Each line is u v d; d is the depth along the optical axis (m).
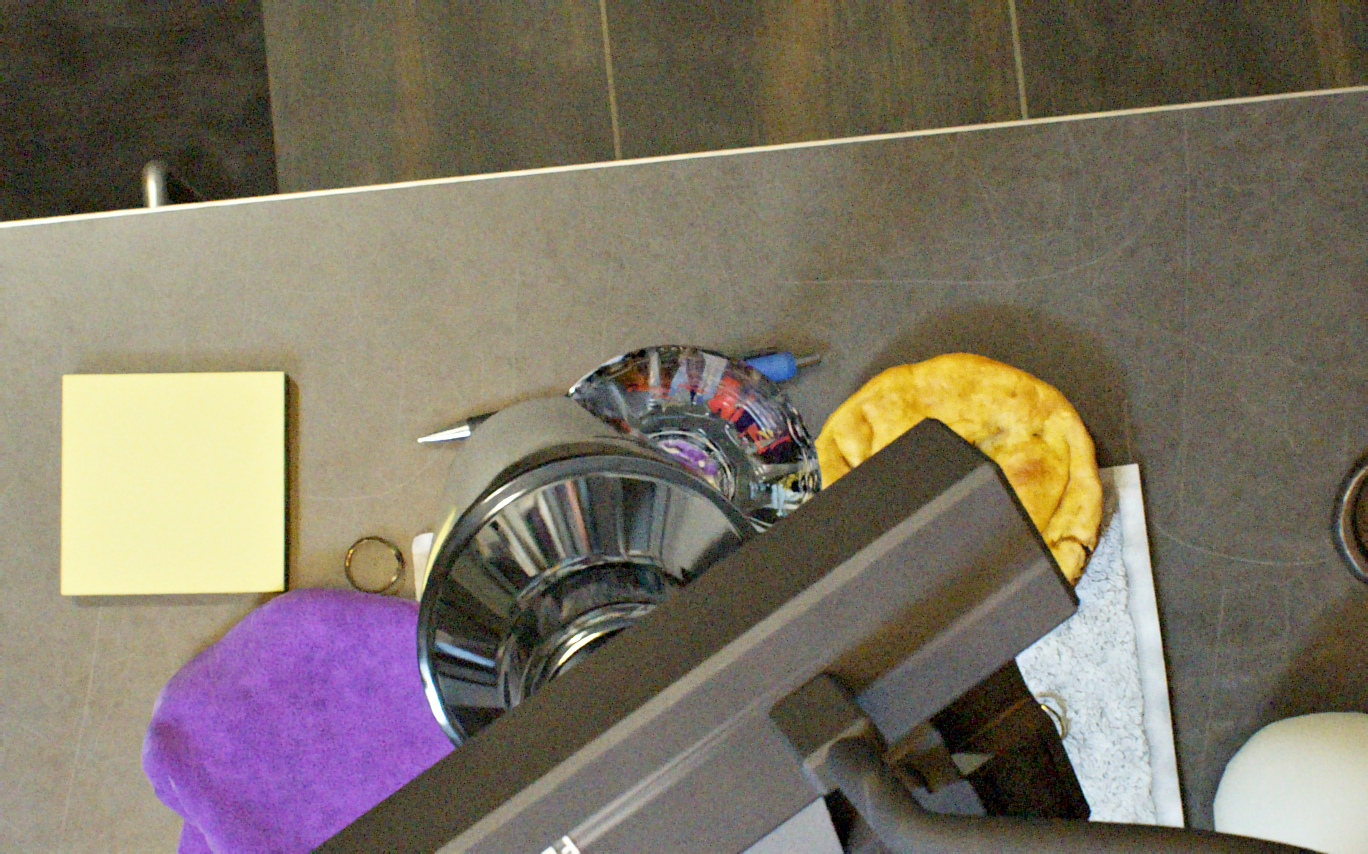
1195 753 0.823
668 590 0.452
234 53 1.779
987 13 1.785
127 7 1.781
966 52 1.782
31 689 0.824
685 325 0.836
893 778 0.315
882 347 0.835
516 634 0.461
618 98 1.779
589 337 0.836
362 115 1.777
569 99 1.778
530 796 0.340
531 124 1.777
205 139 1.772
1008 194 0.840
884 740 0.333
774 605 0.345
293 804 0.796
